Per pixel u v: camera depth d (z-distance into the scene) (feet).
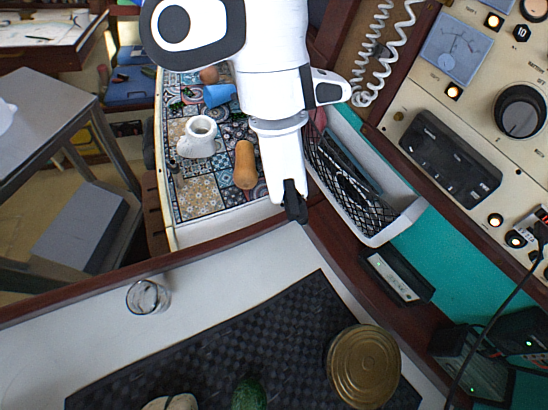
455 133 0.628
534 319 0.314
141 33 0.416
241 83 0.627
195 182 1.148
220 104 1.861
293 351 0.474
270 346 0.465
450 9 0.640
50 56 1.182
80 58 1.541
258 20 0.568
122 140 2.411
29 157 0.501
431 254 0.724
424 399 0.343
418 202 0.737
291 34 0.639
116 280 0.361
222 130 1.656
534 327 0.290
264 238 0.973
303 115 0.795
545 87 0.440
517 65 0.499
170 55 0.439
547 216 0.381
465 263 0.603
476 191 0.507
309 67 0.662
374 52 0.944
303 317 0.637
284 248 0.965
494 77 0.552
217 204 1.101
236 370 0.334
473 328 0.504
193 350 0.335
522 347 0.287
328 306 0.725
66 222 0.982
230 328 0.474
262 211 1.211
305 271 0.881
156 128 1.266
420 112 0.677
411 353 0.511
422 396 0.355
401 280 0.724
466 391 0.320
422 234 0.765
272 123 0.721
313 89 0.675
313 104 0.691
